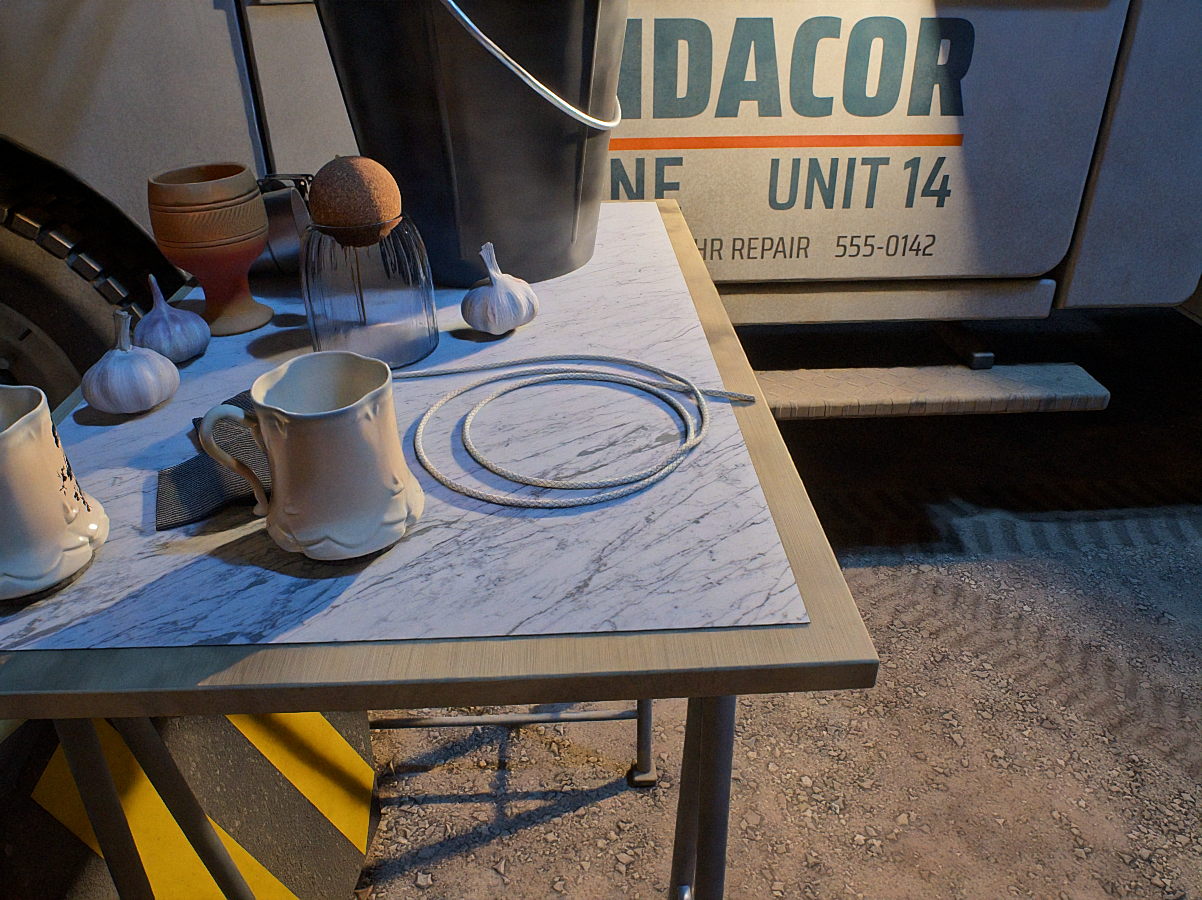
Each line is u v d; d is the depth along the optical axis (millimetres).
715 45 1236
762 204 1360
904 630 1550
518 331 722
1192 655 1478
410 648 405
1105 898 1102
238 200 675
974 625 1557
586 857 1173
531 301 707
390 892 1131
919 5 1219
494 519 492
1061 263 1463
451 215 765
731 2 1207
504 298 691
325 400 474
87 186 1296
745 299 1453
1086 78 1279
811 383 1515
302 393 465
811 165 1331
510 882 1142
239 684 386
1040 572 1681
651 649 403
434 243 789
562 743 1344
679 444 561
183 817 683
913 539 1780
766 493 513
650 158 1316
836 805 1234
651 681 394
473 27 637
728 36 1231
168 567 457
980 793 1249
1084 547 1746
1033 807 1225
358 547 441
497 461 546
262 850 935
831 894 1120
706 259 1403
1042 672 1453
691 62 1246
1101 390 1483
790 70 1258
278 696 388
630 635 411
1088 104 1299
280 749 1009
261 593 438
